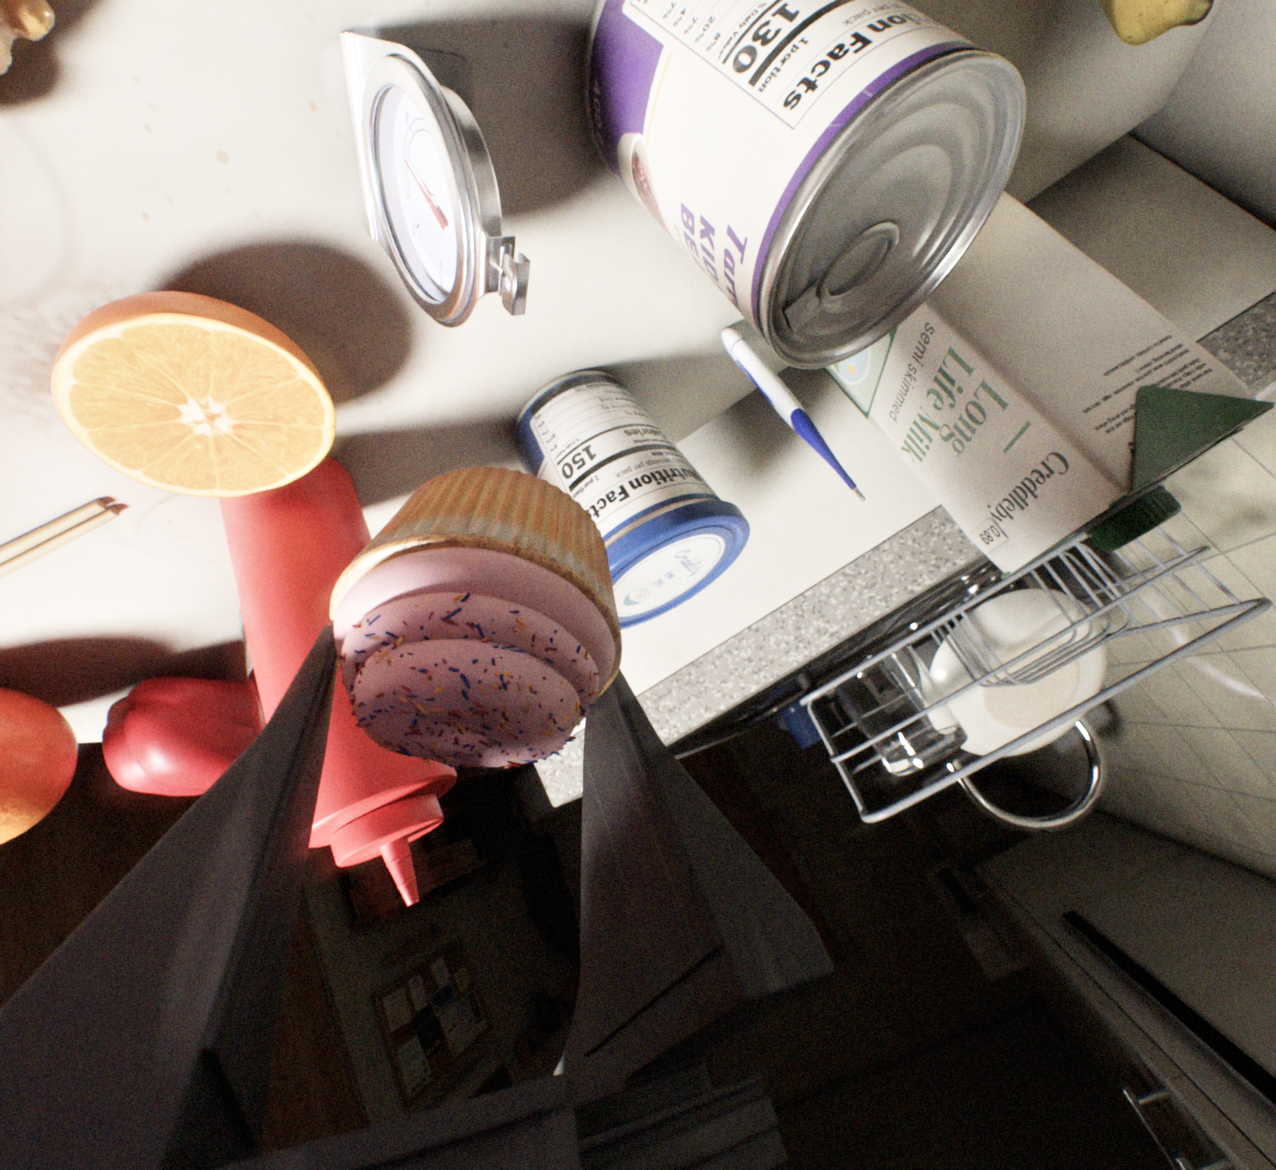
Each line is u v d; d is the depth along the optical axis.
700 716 0.337
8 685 0.234
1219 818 0.663
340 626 0.089
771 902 0.088
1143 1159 1.268
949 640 0.481
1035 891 0.921
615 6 0.128
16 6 0.085
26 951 1.056
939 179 0.115
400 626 0.080
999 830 1.557
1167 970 0.595
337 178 0.140
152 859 0.058
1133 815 0.910
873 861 2.308
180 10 0.101
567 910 2.591
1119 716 0.764
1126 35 0.194
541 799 2.933
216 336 0.133
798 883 2.400
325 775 0.152
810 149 0.098
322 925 1.636
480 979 2.056
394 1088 1.539
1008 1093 1.683
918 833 1.851
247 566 0.182
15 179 0.109
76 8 0.094
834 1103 2.084
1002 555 0.220
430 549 0.085
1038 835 1.118
